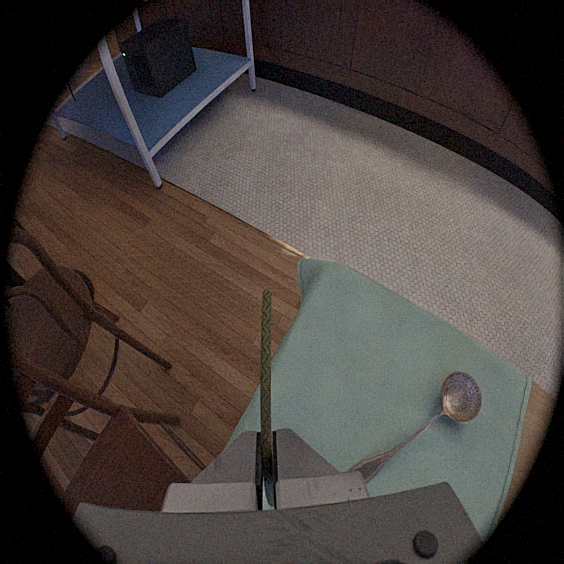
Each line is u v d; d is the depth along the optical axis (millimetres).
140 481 517
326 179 1529
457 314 1165
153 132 1398
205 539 56
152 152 1365
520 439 280
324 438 293
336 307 360
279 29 1681
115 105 1570
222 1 1699
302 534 57
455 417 289
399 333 342
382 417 301
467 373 296
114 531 54
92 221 1440
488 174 1571
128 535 54
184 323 1167
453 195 1480
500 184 1536
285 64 1860
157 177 1468
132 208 1469
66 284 567
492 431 287
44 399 598
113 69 969
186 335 1144
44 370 393
